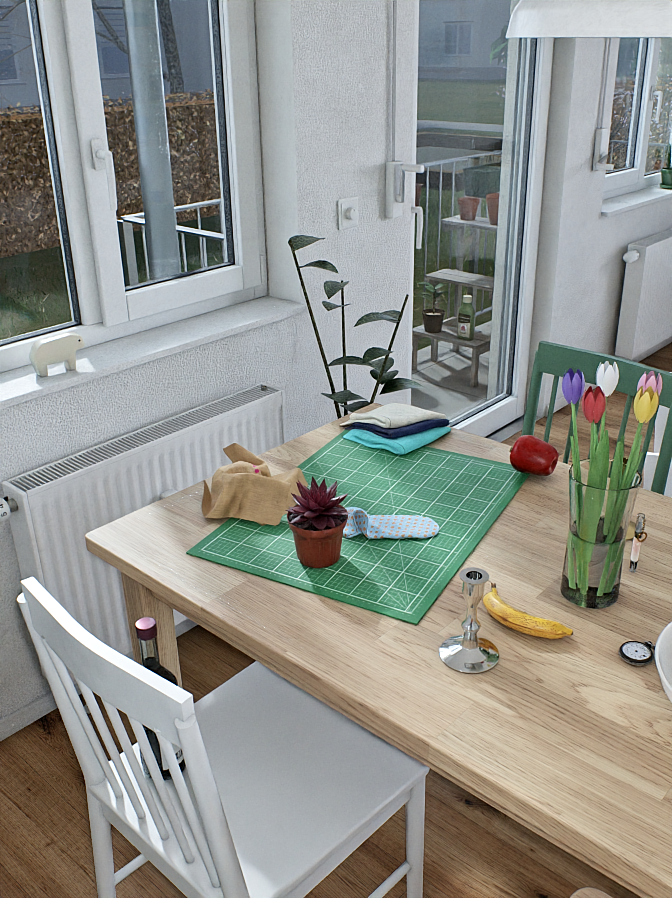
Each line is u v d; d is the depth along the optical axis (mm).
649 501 1689
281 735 1523
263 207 2486
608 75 3499
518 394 3832
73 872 1790
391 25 2473
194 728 1003
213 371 2339
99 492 2011
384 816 1431
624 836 979
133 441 2108
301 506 1491
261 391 2382
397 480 1776
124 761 1471
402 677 1234
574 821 1000
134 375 2145
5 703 2128
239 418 2288
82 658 1110
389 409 2005
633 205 3947
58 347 1986
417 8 2636
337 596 1410
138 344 2193
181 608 1439
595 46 3359
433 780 2009
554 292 3670
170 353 2173
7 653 2091
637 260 4009
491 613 1343
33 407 1957
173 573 1482
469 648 1259
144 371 2165
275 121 2348
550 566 1487
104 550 1561
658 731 1128
